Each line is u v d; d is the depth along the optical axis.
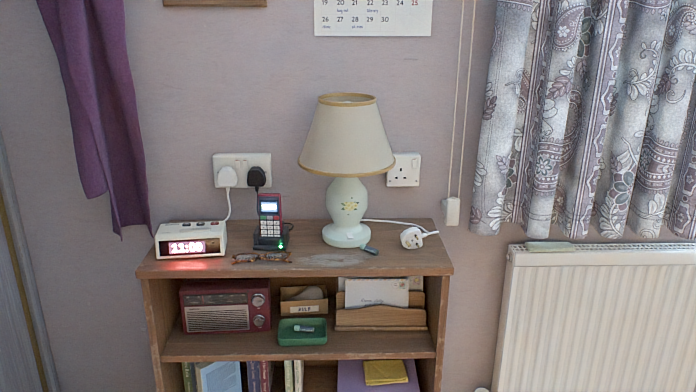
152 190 1.411
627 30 1.229
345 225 1.272
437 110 1.360
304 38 1.288
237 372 1.394
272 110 1.347
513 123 1.242
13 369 1.407
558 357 1.527
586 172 1.265
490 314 1.580
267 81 1.321
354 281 1.356
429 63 1.318
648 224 1.320
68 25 1.117
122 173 1.372
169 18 1.262
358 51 1.303
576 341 1.504
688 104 1.298
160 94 1.324
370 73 1.322
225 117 1.349
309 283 1.496
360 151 1.151
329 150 1.153
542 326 1.483
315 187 1.423
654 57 1.175
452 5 1.272
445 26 1.288
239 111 1.345
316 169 1.166
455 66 1.323
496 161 1.265
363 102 1.148
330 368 1.581
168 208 1.430
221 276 1.170
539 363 1.527
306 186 1.421
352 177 1.146
